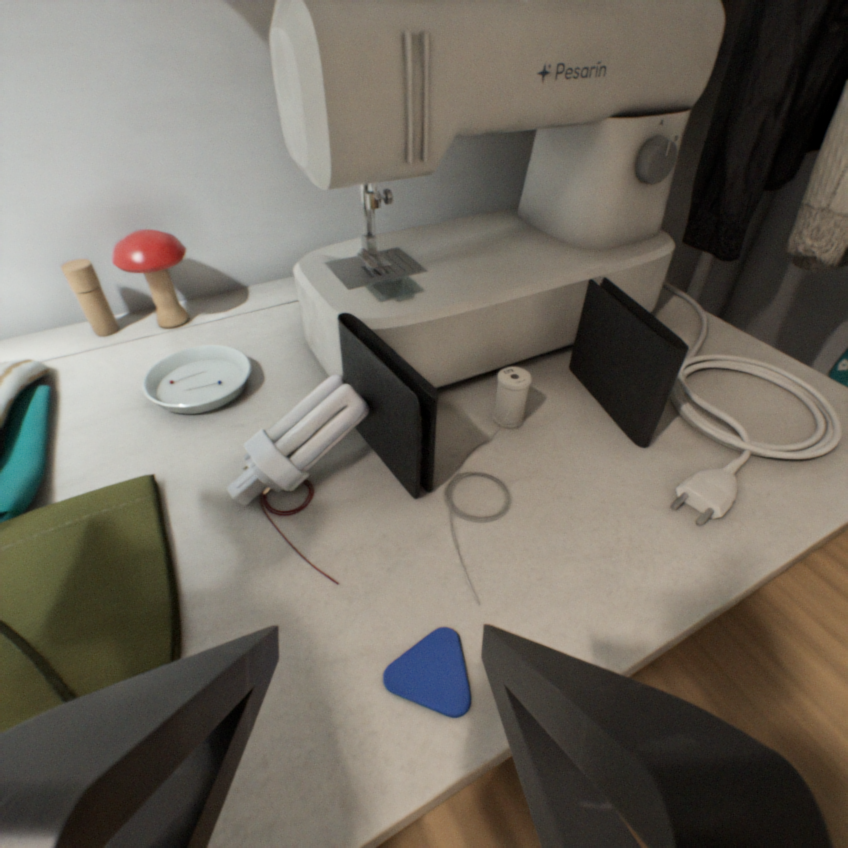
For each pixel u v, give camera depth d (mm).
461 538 347
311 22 297
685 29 399
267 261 608
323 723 260
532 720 110
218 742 102
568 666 101
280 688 273
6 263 486
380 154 354
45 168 459
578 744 82
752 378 487
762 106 527
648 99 423
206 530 349
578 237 492
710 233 647
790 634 332
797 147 582
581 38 364
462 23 326
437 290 425
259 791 238
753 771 64
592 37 367
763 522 359
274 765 246
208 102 487
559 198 495
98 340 523
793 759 280
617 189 461
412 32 319
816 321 1032
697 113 795
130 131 472
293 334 534
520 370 415
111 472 387
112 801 64
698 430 431
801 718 295
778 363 507
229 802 235
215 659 102
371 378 358
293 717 262
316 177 363
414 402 313
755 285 1116
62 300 527
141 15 431
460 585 320
